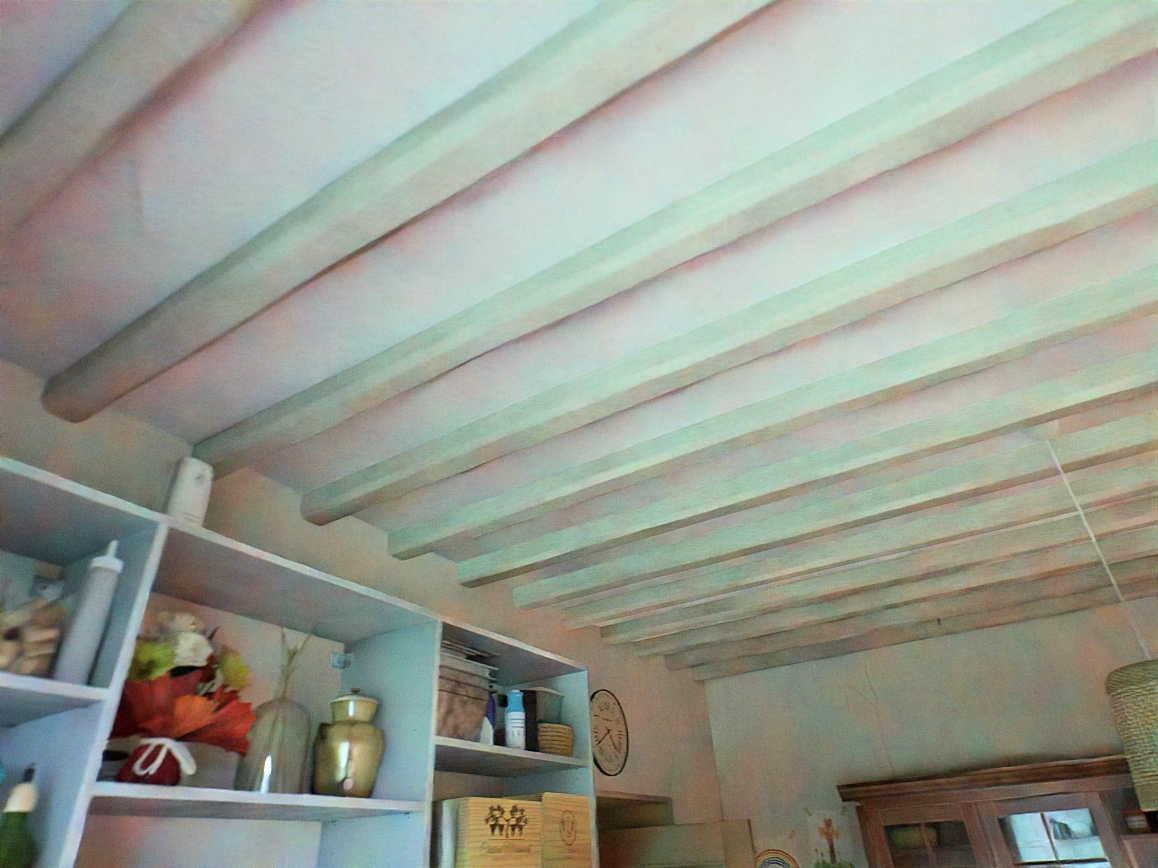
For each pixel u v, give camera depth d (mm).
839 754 3631
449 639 1873
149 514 1270
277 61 964
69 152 984
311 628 1857
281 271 1196
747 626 3277
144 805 1230
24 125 963
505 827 1823
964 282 1412
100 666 1172
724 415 1778
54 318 1371
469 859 1682
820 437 1910
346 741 1583
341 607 1726
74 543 1341
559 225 1237
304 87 998
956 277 1297
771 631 3266
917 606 3245
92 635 1234
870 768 3528
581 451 1911
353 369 1539
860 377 1624
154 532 1277
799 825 3587
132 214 1170
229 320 1292
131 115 950
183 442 1766
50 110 938
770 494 2024
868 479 2140
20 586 1363
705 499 2102
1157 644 3133
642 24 877
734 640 3366
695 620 3079
